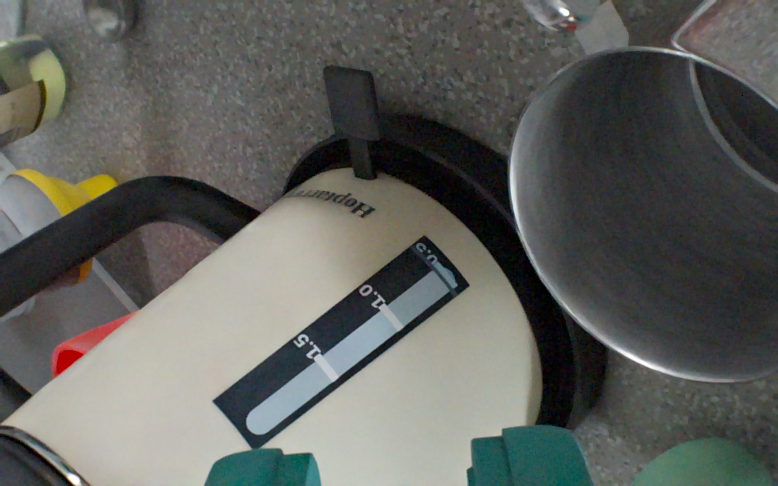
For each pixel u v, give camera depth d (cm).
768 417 40.6
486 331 40.8
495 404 41.4
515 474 9.8
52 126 69.4
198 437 34.7
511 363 41.6
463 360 40.1
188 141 59.1
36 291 44.5
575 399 44.1
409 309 39.3
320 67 48.5
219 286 39.4
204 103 56.3
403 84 45.4
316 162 48.9
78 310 72.2
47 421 35.2
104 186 65.7
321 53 48.0
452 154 43.0
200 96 56.2
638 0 35.8
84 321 71.9
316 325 37.9
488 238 42.2
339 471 36.7
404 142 43.7
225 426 35.2
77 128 67.2
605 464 48.2
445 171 43.8
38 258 44.2
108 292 73.7
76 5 60.3
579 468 10.0
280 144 53.4
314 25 47.5
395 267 40.0
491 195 41.8
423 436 39.0
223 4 51.2
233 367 36.4
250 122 54.3
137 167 64.4
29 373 68.5
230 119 55.3
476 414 40.7
